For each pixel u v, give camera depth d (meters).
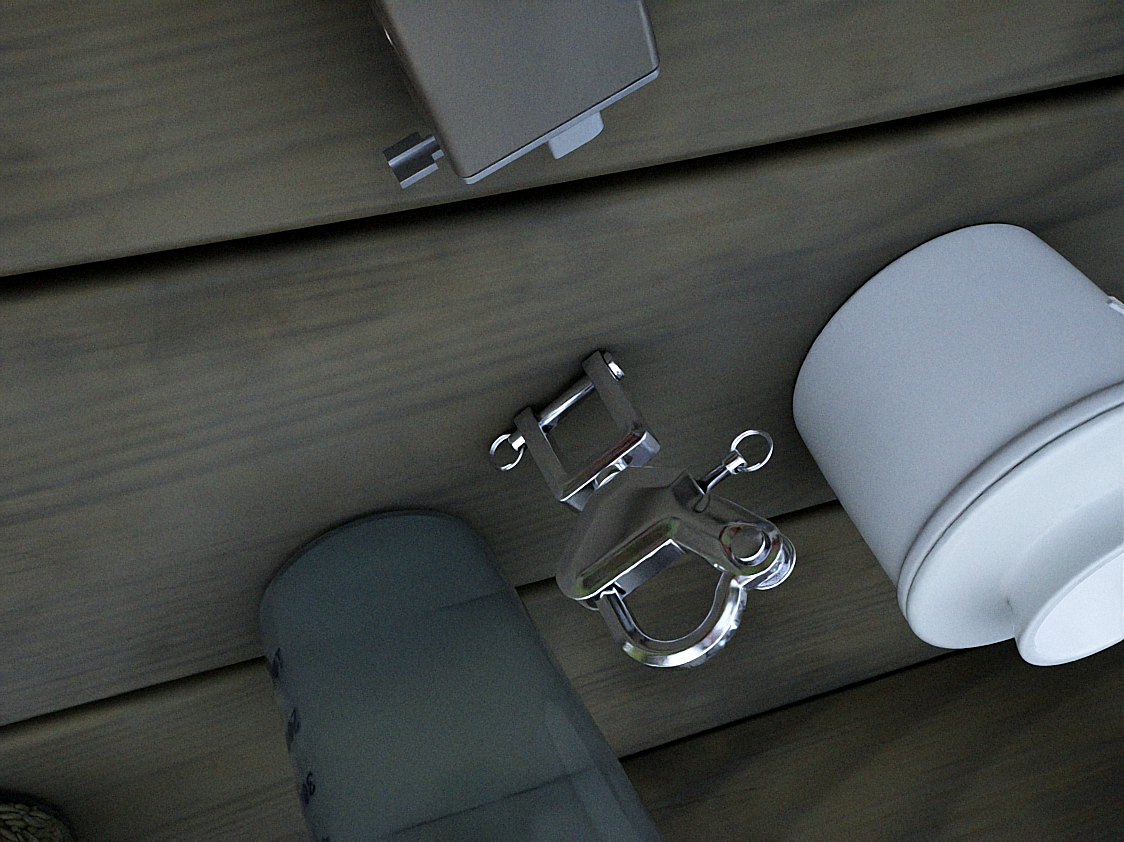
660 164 0.296
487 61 0.223
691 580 0.447
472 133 0.233
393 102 0.255
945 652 0.588
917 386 0.335
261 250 0.276
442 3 0.212
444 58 0.219
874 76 0.299
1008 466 0.311
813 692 0.566
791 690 0.556
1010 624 0.372
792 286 0.346
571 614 0.434
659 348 0.344
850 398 0.353
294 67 0.241
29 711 0.363
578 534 0.315
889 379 0.342
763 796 0.534
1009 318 0.329
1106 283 0.403
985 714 0.568
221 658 0.378
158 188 0.250
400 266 0.288
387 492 0.347
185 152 0.246
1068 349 0.321
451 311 0.305
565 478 0.324
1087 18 0.311
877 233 0.342
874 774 0.545
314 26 0.237
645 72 0.237
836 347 0.358
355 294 0.289
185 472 0.313
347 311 0.292
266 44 0.236
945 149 0.328
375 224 0.284
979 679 0.580
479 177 0.242
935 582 0.333
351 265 0.283
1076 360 0.318
